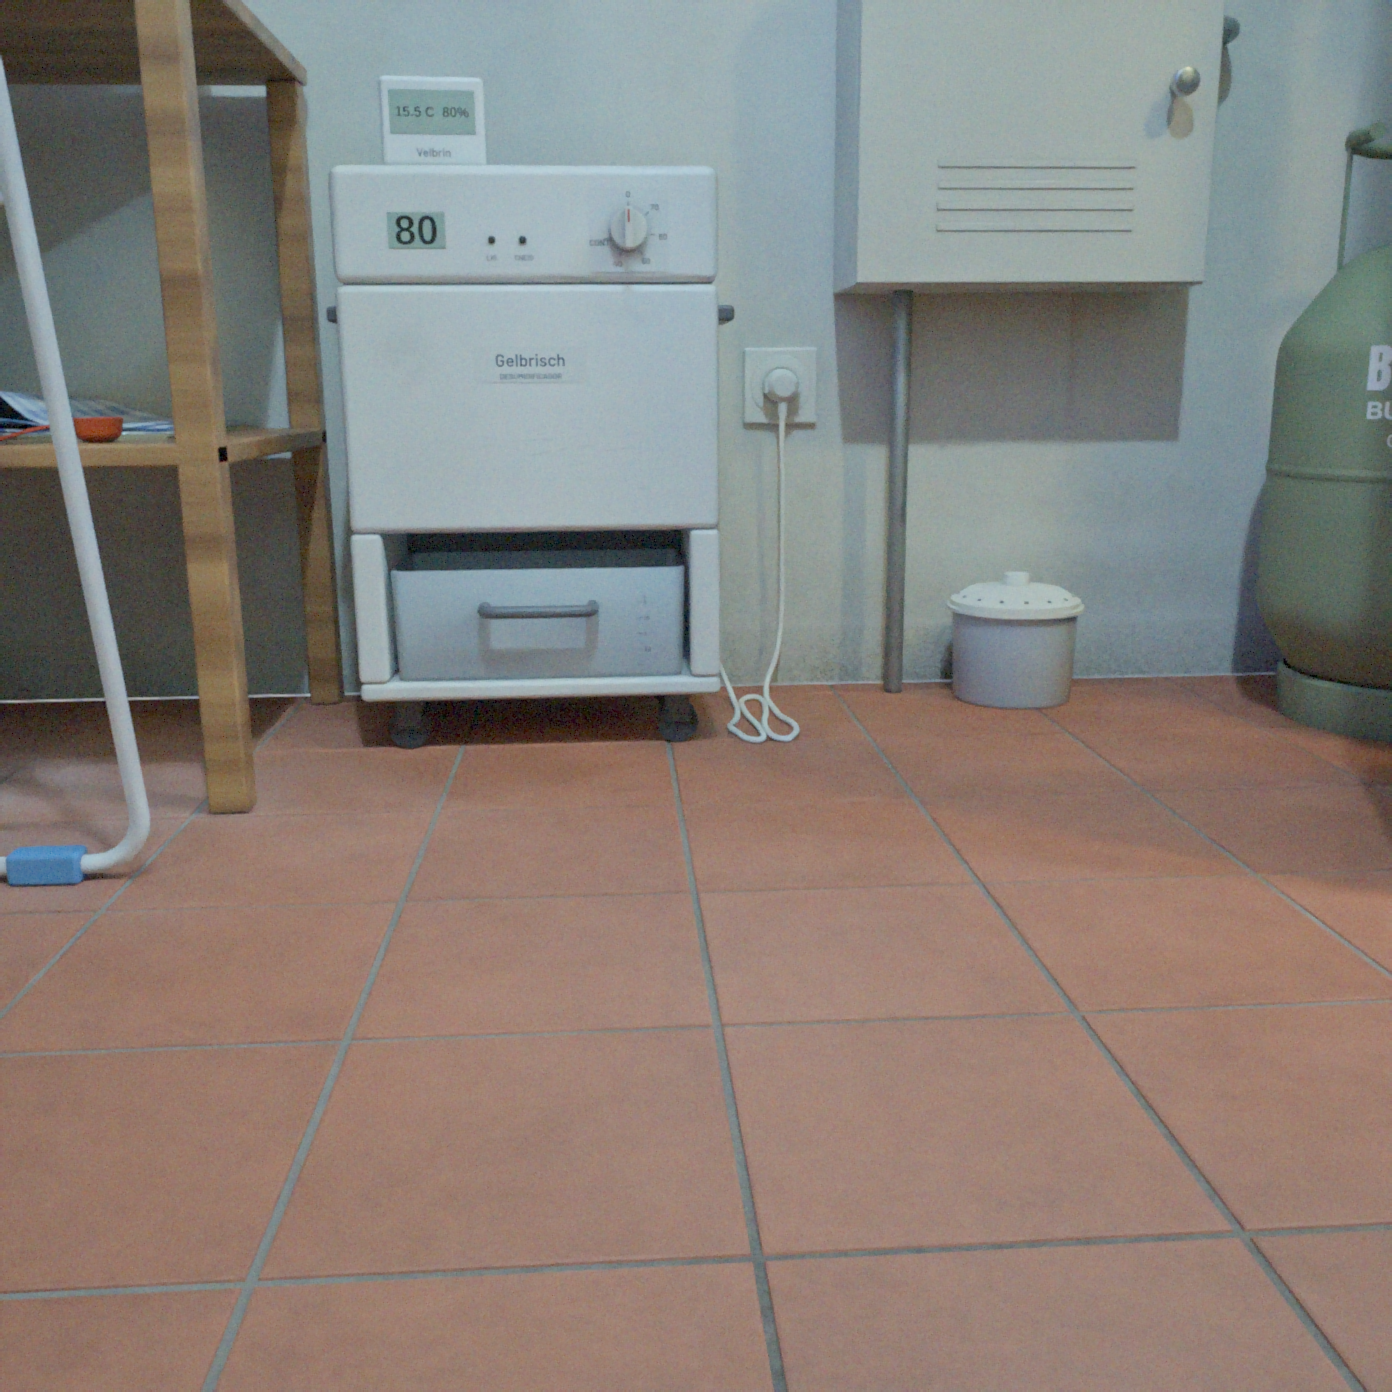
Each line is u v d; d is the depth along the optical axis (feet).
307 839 3.412
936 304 4.870
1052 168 4.380
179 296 3.314
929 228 4.395
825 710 4.723
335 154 4.620
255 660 4.988
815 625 5.104
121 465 3.395
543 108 4.633
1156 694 4.927
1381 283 4.069
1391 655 4.152
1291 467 4.308
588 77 4.621
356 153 4.624
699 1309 1.665
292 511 4.877
